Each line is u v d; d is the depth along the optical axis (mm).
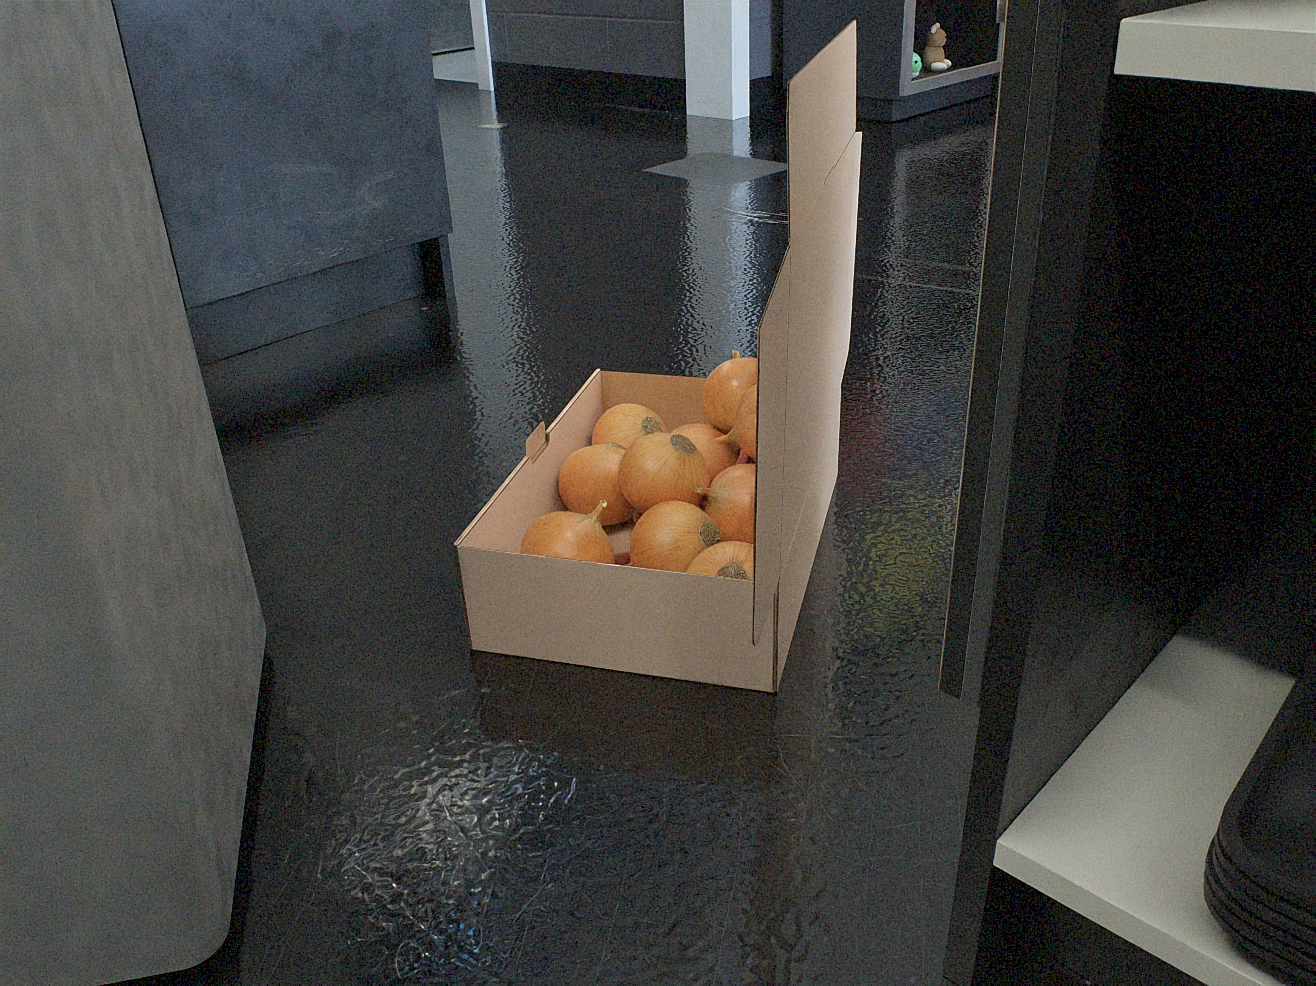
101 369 544
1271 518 777
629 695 822
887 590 928
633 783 740
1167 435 530
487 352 1454
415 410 1299
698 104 2897
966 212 1963
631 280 1695
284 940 637
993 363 434
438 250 1622
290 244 1423
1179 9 373
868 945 617
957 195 2071
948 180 2177
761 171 2307
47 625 488
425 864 685
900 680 823
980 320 431
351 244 1488
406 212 1535
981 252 1750
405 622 918
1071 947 589
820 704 803
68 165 534
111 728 523
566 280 1710
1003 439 444
